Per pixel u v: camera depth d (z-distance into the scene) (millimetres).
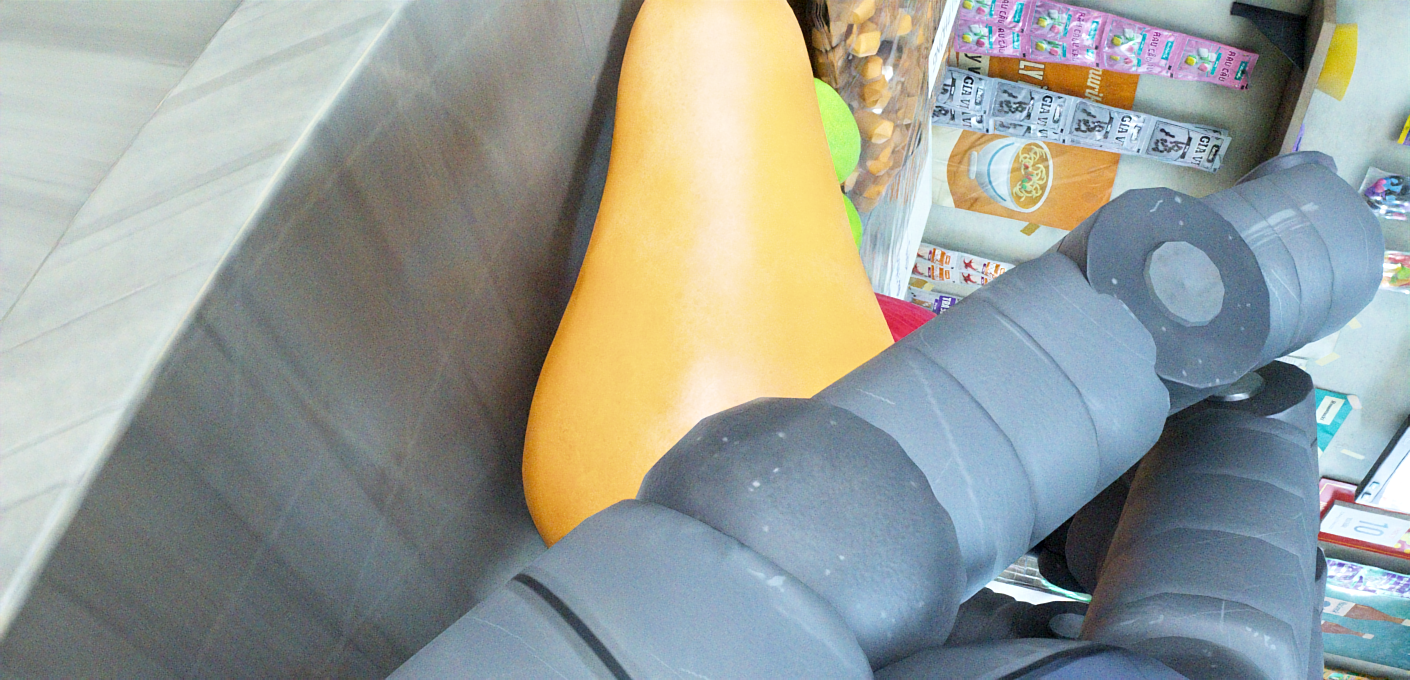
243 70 145
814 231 200
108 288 128
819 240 200
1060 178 1817
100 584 119
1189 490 92
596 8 205
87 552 116
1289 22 1422
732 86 202
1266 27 1420
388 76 151
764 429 76
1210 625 77
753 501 73
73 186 144
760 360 186
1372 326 1847
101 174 144
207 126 140
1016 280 86
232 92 143
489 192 185
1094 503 140
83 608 117
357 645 176
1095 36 1558
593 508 188
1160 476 98
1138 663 70
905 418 78
